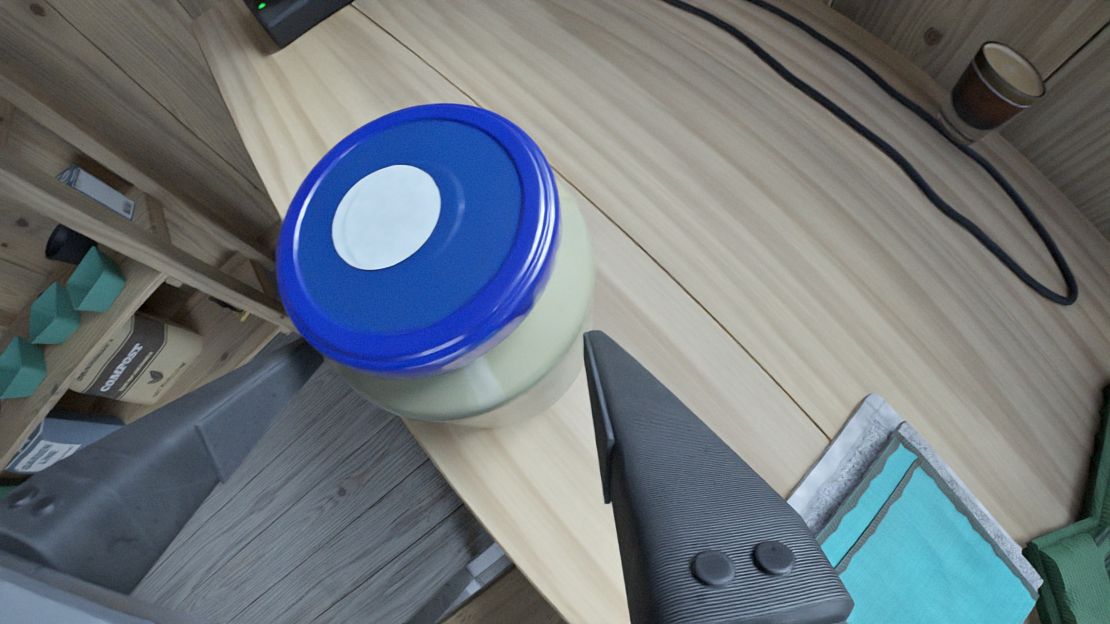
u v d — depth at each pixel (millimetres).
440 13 296
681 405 69
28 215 629
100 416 903
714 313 198
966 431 164
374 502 977
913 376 177
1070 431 154
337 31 305
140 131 738
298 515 973
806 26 258
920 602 127
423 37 287
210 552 943
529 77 260
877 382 179
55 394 592
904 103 232
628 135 237
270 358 92
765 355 189
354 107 267
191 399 69
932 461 148
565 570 166
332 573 918
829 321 192
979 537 131
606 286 207
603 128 240
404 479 1002
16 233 625
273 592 902
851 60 247
